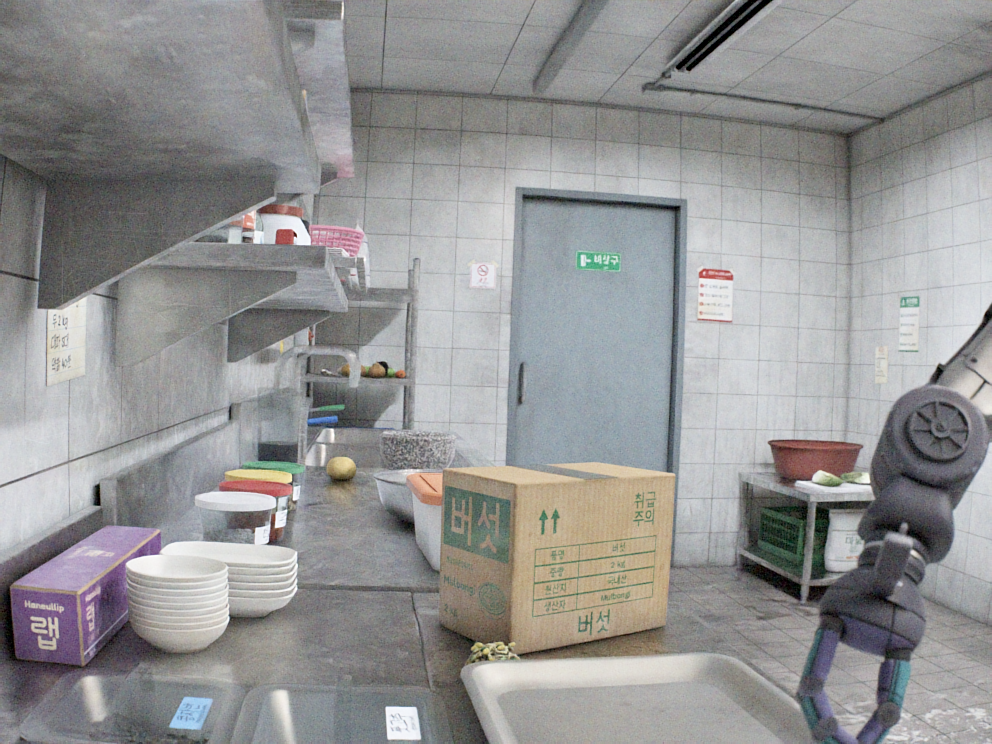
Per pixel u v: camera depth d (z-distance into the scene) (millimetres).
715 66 4482
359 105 5151
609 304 5441
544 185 5297
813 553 4898
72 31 447
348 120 1737
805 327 5520
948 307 4464
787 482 4920
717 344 5446
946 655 3521
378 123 5168
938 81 4275
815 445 5399
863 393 5364
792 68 4388
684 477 5433
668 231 5481
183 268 1208
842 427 5565
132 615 831
